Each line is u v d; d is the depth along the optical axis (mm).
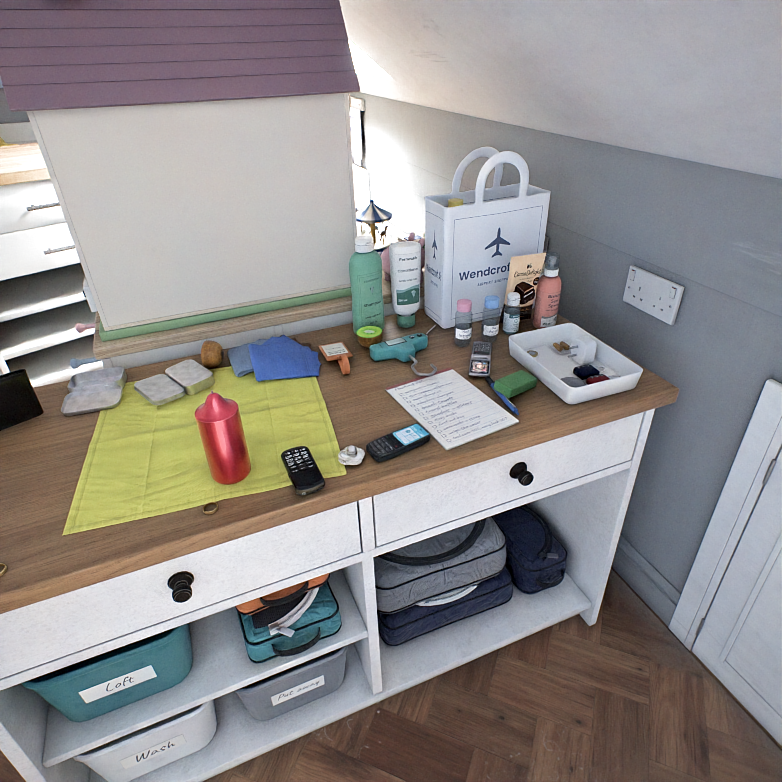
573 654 1366
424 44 1395
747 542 1136
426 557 1237
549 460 1022
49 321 2388
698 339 1150
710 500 1220
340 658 1147
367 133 2570
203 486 825
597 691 1290
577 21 864
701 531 1264
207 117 1023
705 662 1327
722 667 1281
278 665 1033
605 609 1468
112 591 778
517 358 1106
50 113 934
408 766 1170
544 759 1175
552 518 1468
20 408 970
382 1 1304
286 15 1046
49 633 771
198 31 995
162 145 1018
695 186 1073
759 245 985
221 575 843
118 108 966
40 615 750
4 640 748
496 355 1137
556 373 1063
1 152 2246
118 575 728
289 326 1262
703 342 1141
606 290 1364
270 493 810
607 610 1466
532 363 1053
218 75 1000
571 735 1213
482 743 1203
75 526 765
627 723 1231
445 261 1158
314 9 1064
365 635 1090
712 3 654
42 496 819
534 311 1221
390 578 1203
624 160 1217
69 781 1002
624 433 1072
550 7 875
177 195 1067
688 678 1312
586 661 1350
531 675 1324
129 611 807
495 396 1009
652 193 1168
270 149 1091
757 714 1221
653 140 1087
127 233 1066
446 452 878
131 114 977
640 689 1292
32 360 2424
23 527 768
